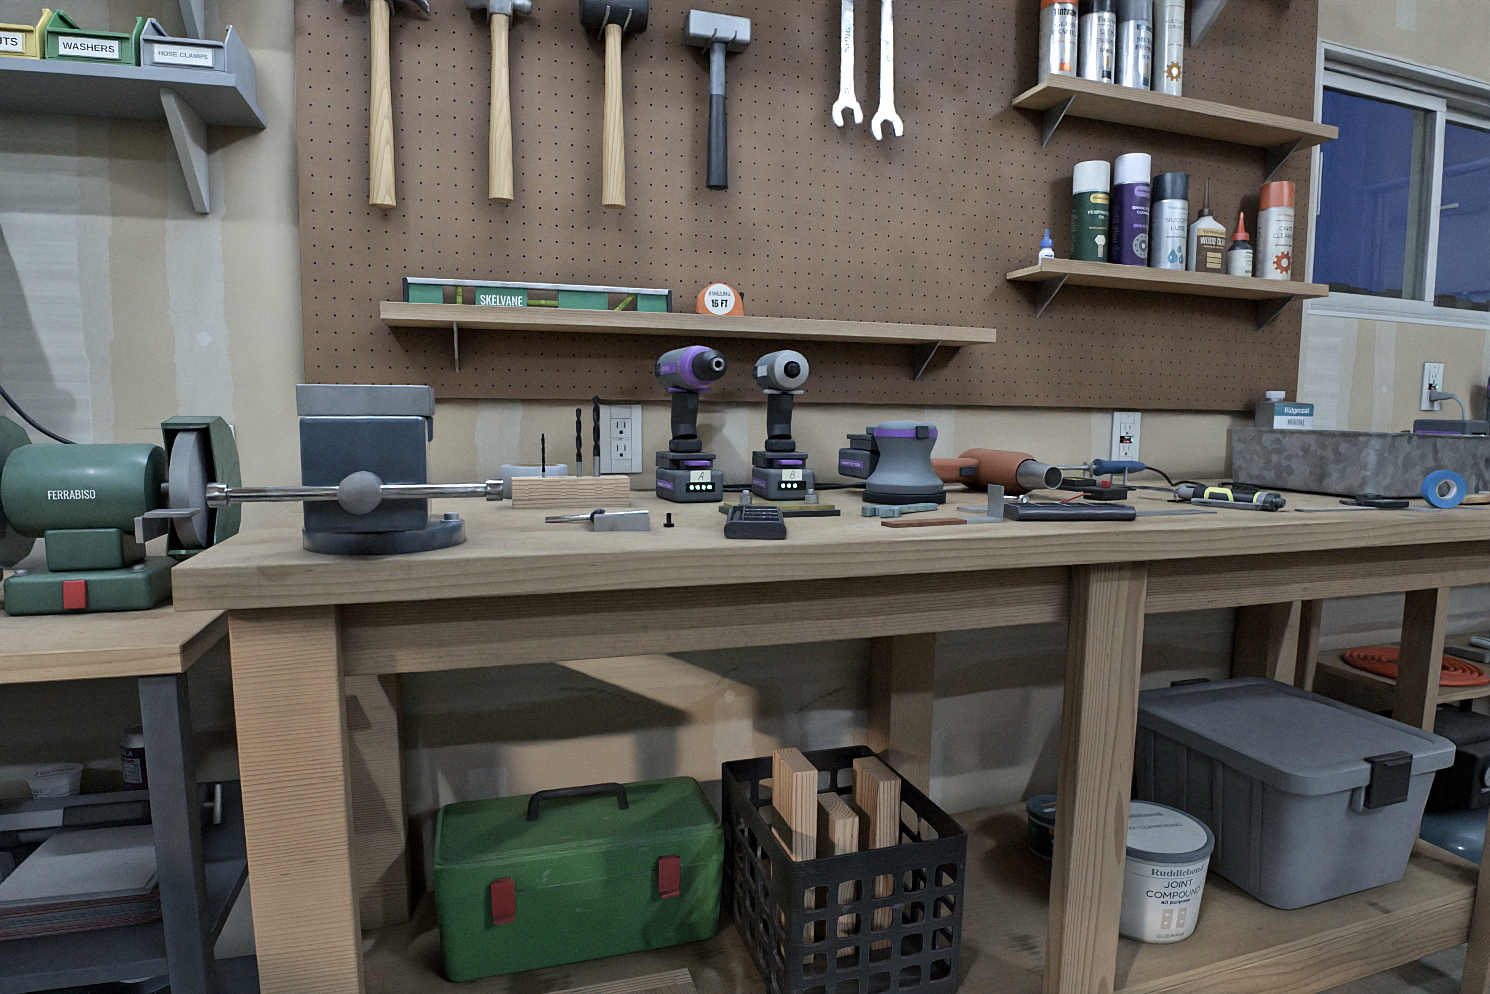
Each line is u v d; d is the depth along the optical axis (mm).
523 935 1179
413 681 1360
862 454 1303
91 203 1150
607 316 1262
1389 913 1328
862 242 1486
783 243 1443
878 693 1566
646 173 1359
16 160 1115
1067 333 1638
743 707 1542
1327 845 1330
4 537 912
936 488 1214
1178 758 1506
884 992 1119
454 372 1305
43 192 1130
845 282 1485
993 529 961
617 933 1224
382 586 730
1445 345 2008
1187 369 1738
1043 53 1493
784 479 1249
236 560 714
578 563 780
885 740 1543
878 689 1566
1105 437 1720
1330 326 1880
